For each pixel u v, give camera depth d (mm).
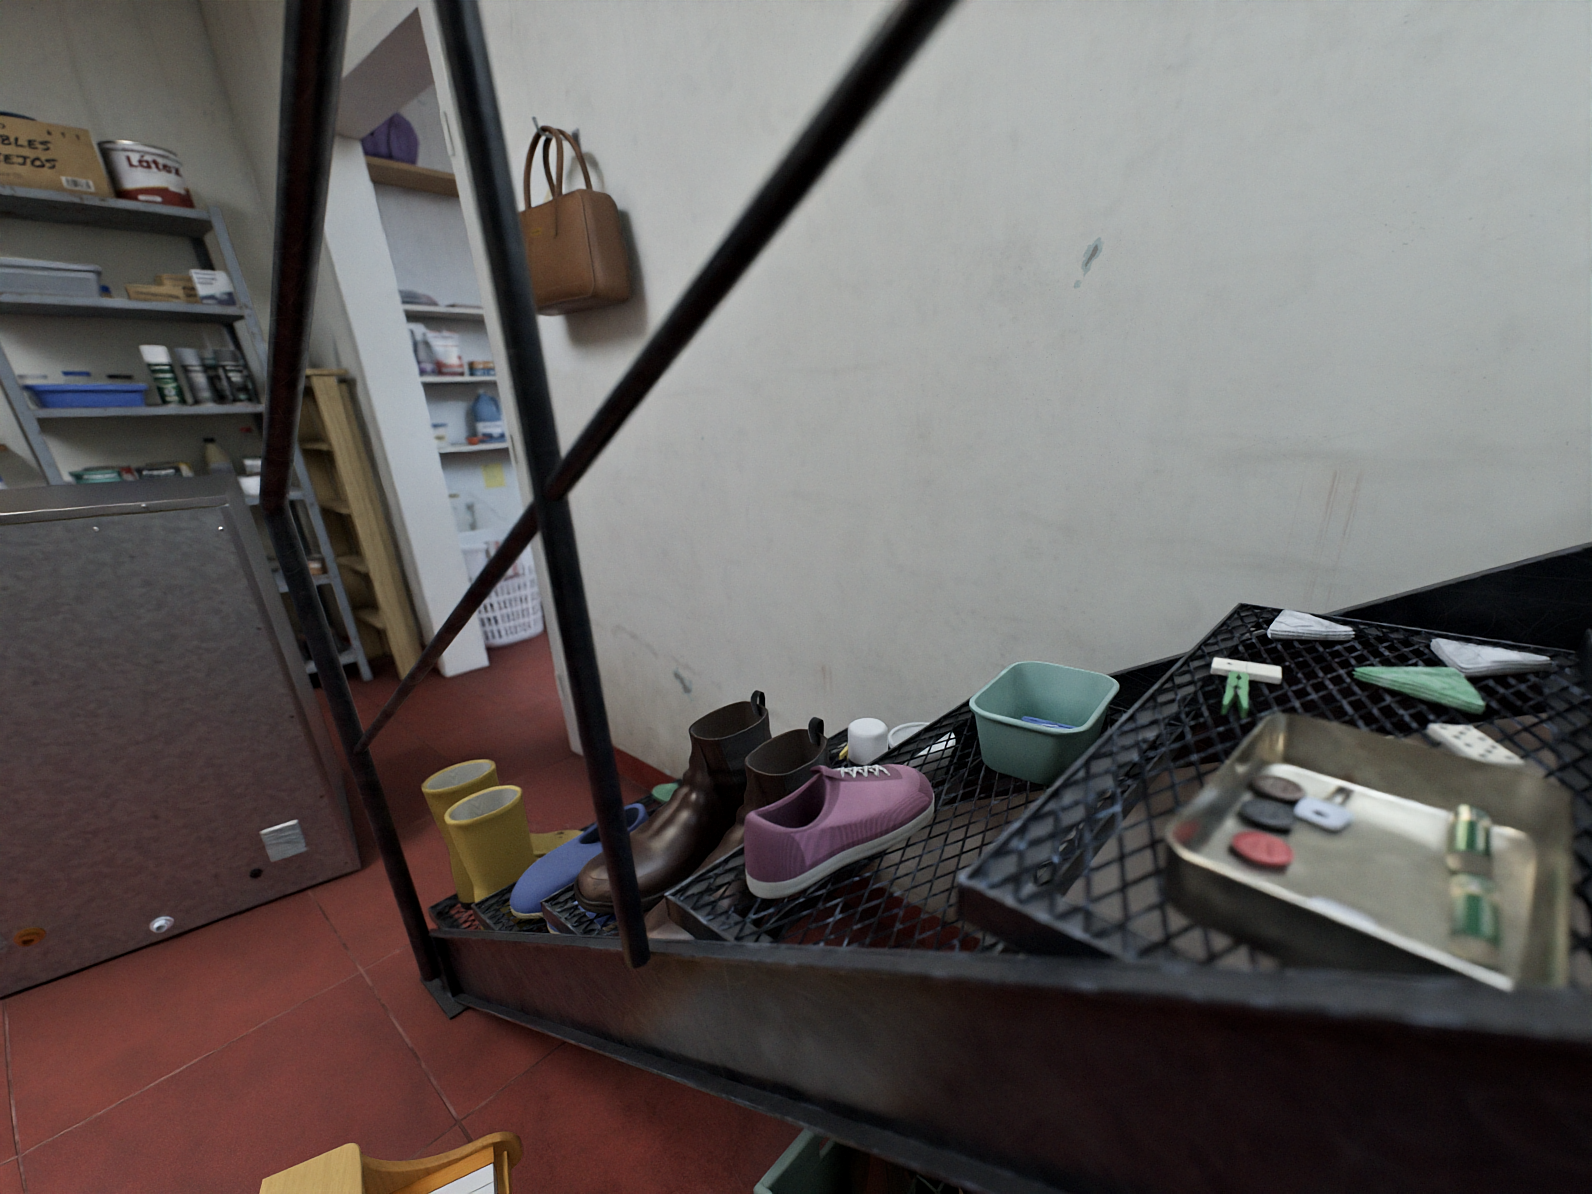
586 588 1796
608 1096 1088
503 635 3077
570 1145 1020
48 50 2075
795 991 472
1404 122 600
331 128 494
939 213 884
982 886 337
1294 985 239
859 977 417
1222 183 690
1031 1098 350
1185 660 602
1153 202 731
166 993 1315
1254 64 650
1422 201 606
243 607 1360
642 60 1129
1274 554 758
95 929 1368
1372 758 398
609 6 1141
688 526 1430
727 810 866
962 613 1051
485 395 3082
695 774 849
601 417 357
